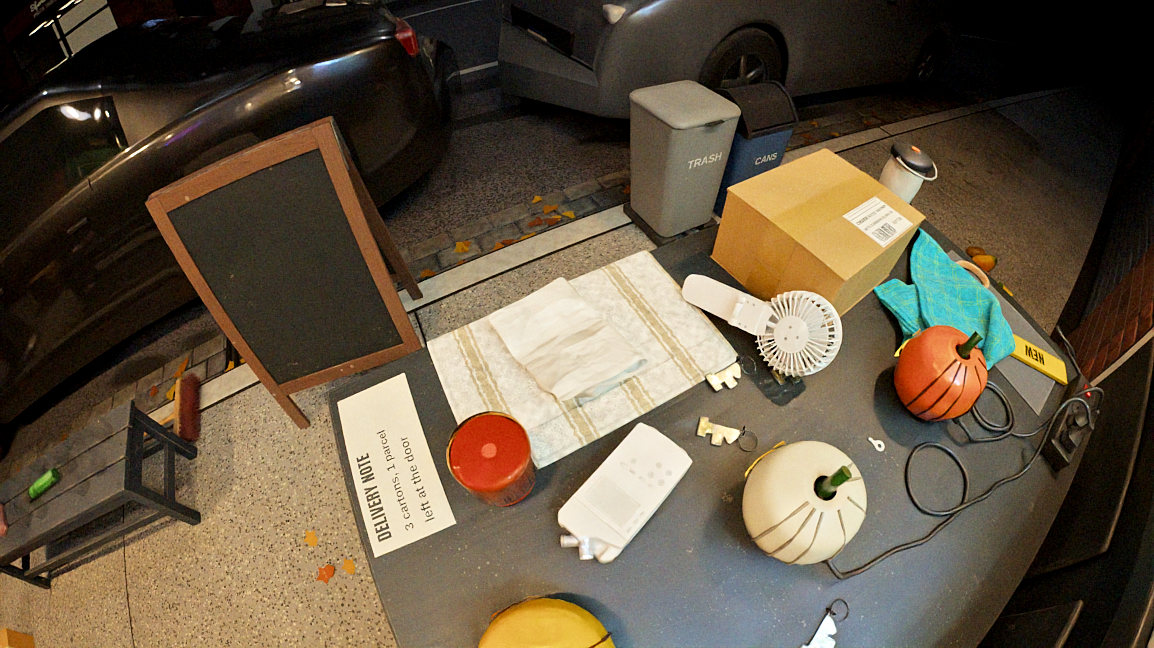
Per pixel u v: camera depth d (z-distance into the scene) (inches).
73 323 46.65
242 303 39.39
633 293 23.67
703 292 22.02
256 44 50.22
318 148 34.19
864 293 23.15
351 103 57.04
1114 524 9.91
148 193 45.56
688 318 22.57
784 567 15.10
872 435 18.30
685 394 20.09
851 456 17.76
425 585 14.97
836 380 20.23
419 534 16.16
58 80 29.71
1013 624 11.46
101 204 41.00
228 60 46.37
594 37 77.68
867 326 22.23
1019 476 15.79
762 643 13.37
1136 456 11.46
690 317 22.61
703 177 62.48
